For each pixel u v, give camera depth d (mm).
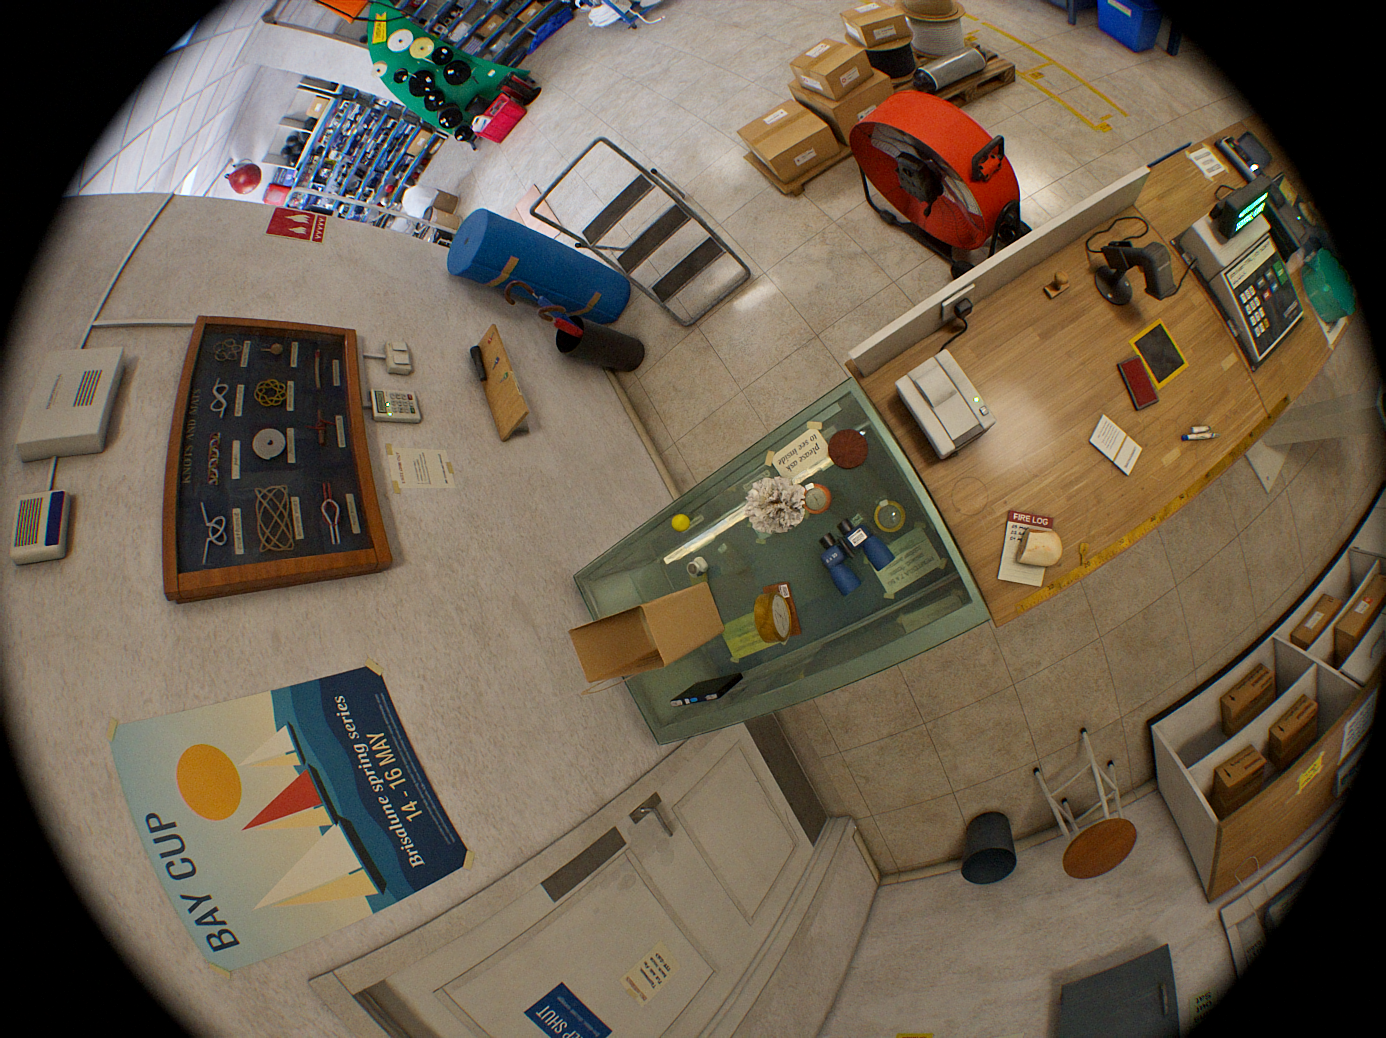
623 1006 707
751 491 969
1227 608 824
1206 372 416
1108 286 524
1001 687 1482
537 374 1829
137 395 411
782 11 1408
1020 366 690
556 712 1097
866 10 802
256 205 800
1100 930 566
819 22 1325
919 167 944
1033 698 1399
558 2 2441
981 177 798
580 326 2030
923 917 1294
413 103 2319
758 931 1189
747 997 885
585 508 1637
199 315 557
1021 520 723
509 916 728
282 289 885
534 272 1744
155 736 293
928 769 1660
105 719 199
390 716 750
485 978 565
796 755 2019
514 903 761
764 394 1951
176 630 422
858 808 1850
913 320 684
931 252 1447
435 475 1168
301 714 592
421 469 1136
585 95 2372
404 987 422
